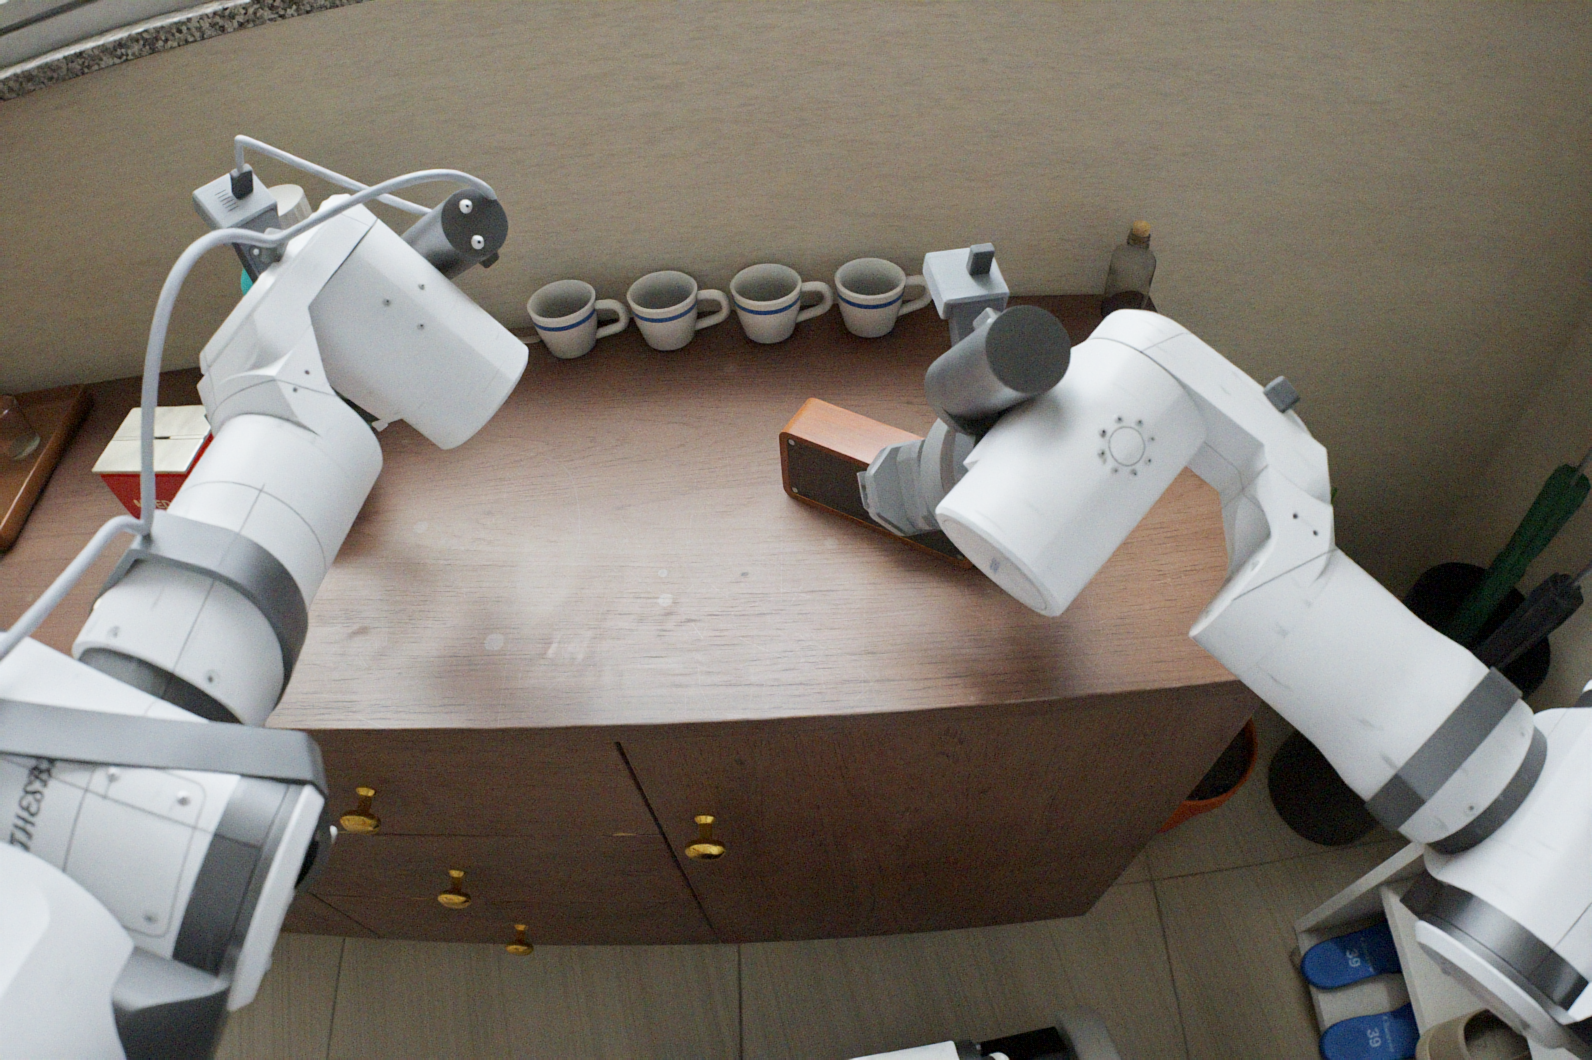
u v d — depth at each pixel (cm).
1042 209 76.6
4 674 19.4
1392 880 90.3
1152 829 82.2
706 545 65.1
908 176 73.8
